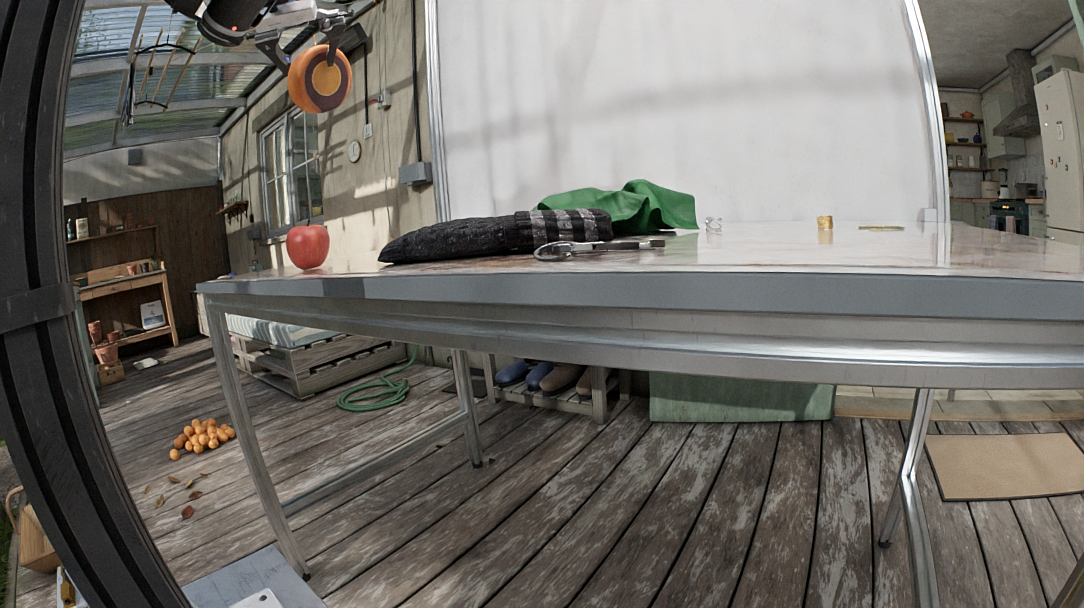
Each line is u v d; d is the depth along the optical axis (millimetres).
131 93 1604
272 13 429
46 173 105
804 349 195
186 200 3995
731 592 769
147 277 3313
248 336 2463
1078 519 451
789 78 755
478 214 1262
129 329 3340
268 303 495
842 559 766
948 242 255
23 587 371
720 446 1398
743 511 1039
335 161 2818
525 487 1292
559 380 1788
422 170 2250
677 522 1047
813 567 773
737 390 1509
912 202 673
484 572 924
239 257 4307
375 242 2704
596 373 1638
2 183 81
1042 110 1679
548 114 1074
